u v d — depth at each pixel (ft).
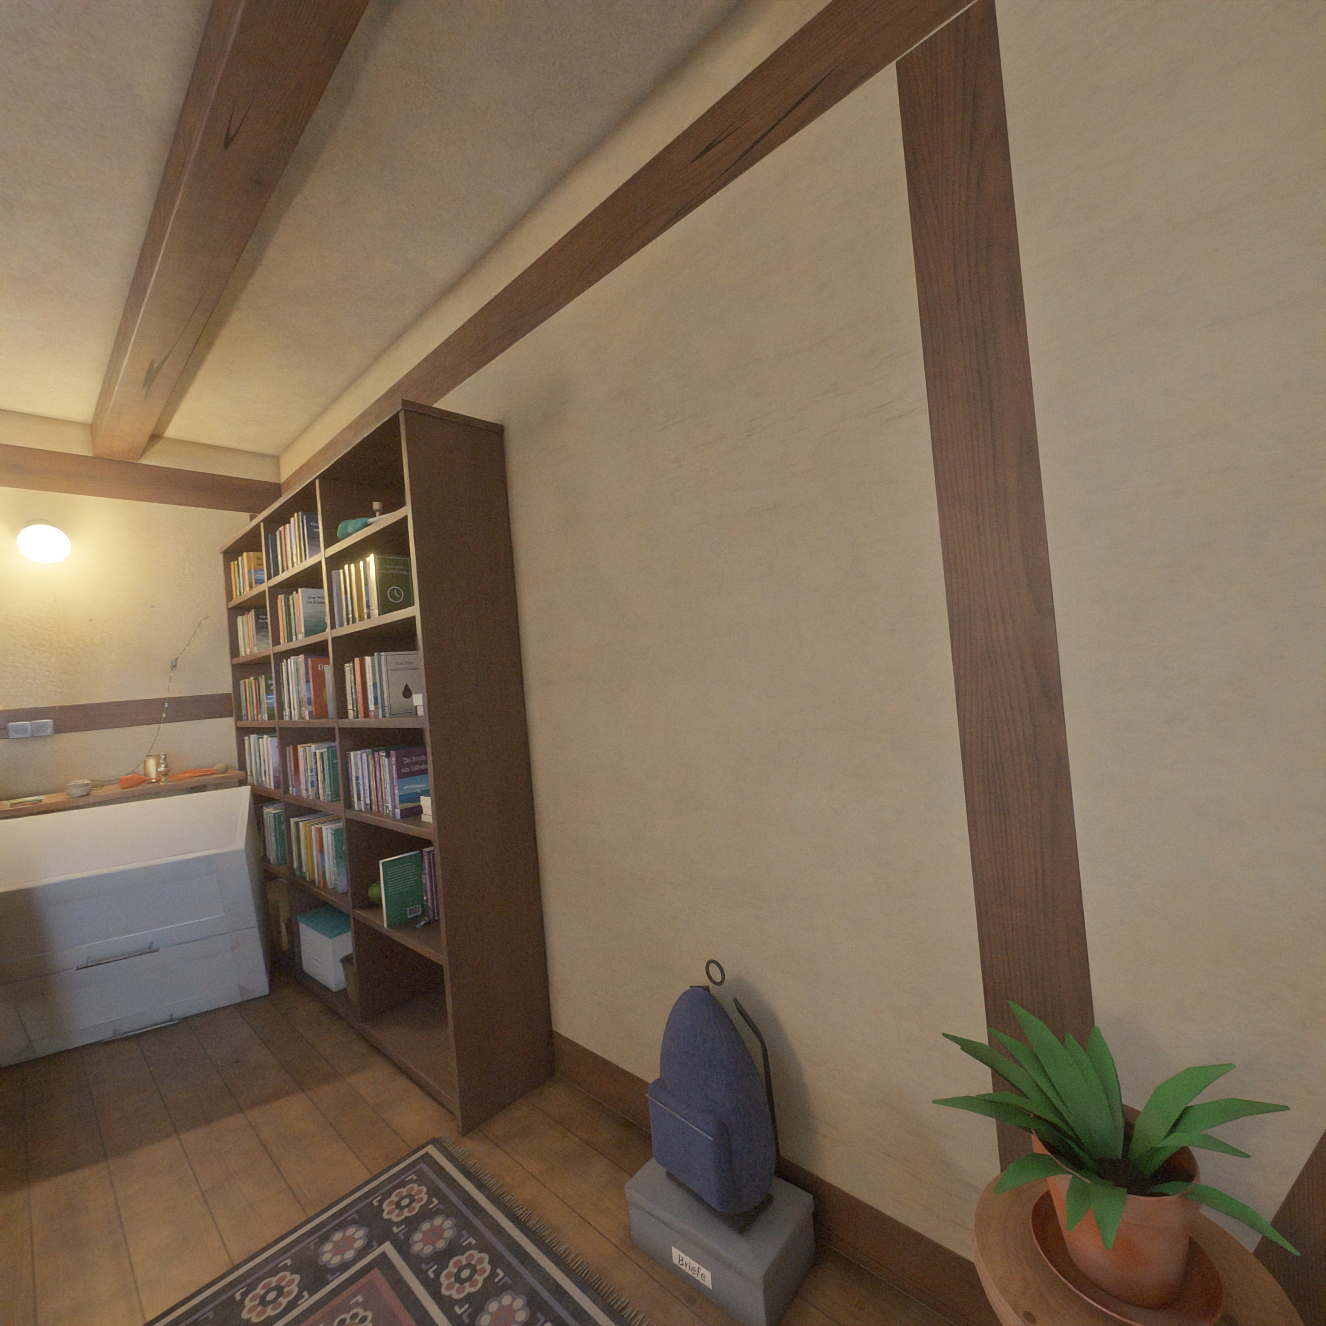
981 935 3.212
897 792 3.485
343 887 7.210
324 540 6.695
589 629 5.230
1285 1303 2.043
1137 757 2.738
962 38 3.074
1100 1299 2.089
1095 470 2.793
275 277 6.101
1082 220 2.782
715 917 4.436
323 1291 3.890
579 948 5.530
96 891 6.378
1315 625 2.349
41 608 8.313
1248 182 2.416
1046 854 2.992
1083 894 2.901
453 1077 5.191
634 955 5.040
